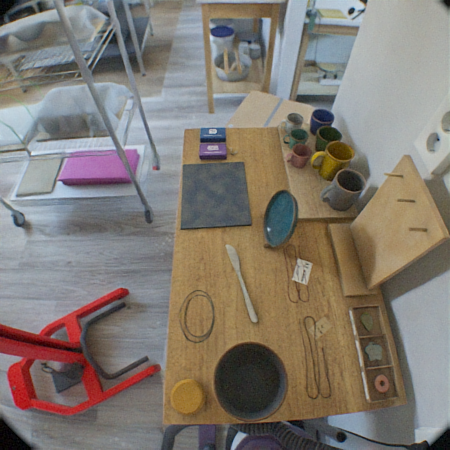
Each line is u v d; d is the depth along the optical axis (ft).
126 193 4.827
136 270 4.797
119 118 4.068
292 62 5.642
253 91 5.979
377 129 2.191
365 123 2.384
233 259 2.243
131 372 3.917
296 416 1.656
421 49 1.544
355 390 1.729
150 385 3.828
